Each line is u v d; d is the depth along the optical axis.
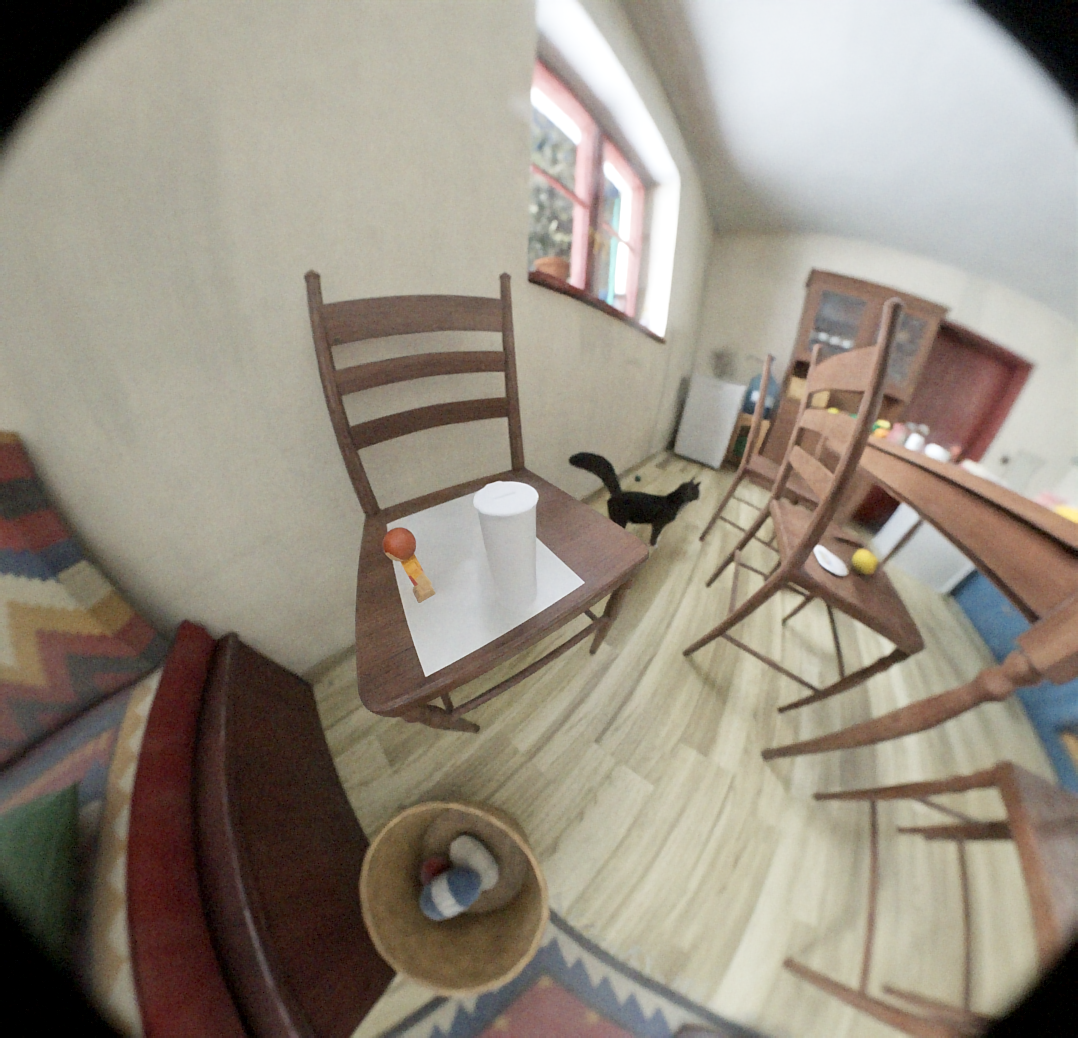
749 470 0.730
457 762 0.354
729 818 0.218
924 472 0.167
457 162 0.150
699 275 1.146
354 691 0.432
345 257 0.172
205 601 0.175
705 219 0.817
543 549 0.325
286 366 0.202
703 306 1.481
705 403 1.637
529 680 0.541
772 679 0.473
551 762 0.375
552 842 0.231
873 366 0.113
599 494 1.334
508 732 0.427
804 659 0.495
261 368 0.172
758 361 1.428
